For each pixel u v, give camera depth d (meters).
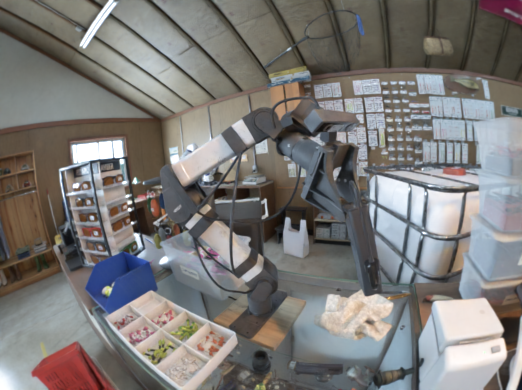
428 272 0.760
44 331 1.026
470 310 0.210
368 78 2.299
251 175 3.338
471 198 0.646
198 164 0.424
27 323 1.001
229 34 2.118
